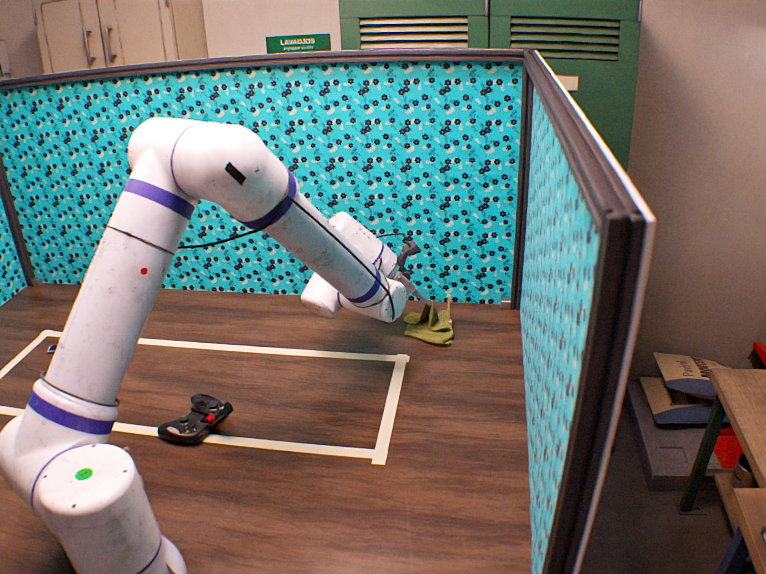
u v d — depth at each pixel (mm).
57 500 817
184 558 1057
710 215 2295
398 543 1082
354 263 1268
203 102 1707
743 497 1211
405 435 1350
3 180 1925
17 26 2366
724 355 2580
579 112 773
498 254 1780
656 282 2473
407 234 1800
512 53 1477
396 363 1602
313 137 1706
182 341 1739
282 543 1089
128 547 871
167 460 1296
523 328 1642
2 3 2323
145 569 910
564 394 812
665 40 2018
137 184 1004
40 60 2429
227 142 933
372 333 1740
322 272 1241
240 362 1633
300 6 2180
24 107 1805
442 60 1517
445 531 1101
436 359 1611
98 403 975
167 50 2058
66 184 1916
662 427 2387
